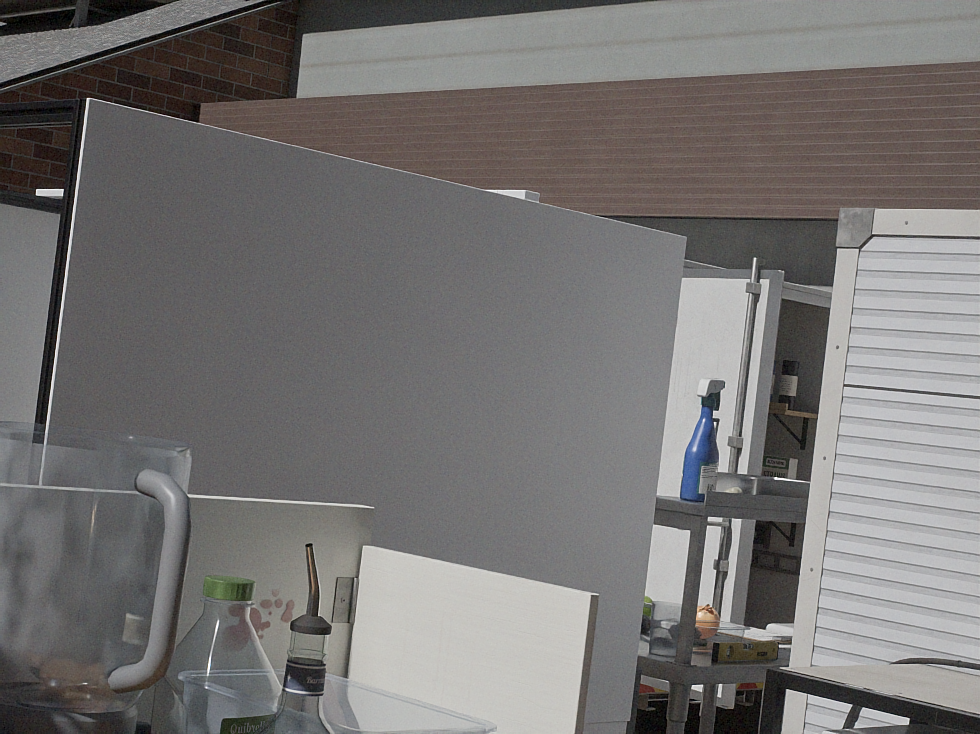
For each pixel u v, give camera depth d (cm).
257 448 263.0
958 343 329.3
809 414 744.0
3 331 402.7
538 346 301.6
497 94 898.8
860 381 343.1
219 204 255.5
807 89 767.3
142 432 249.3
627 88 838.7
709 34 896.3
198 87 1082.3
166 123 248.5
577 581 312.1
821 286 786.4
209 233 254.7
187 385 253.8
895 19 821.1
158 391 250.6
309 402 269.0
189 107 1078.8
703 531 388.8
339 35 1098.7
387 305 278.2
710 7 897.5
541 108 876.4
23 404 407.4
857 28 835.1
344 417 273.8
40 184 1013.9
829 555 344.3
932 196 719.6
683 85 815.3
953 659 323.9
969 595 322.9
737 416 594.9
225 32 1093.0
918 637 329.1
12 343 404.4
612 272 312.9
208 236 254.6
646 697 674.7
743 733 790.5
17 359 405.6
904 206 728.2
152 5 1250.4
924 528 330.6
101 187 242.2
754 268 595.9
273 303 263.2
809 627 345.3
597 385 312.2
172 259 250.7
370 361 276.6
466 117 912.8
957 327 329.8
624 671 322.2
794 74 772.8
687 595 388.3
